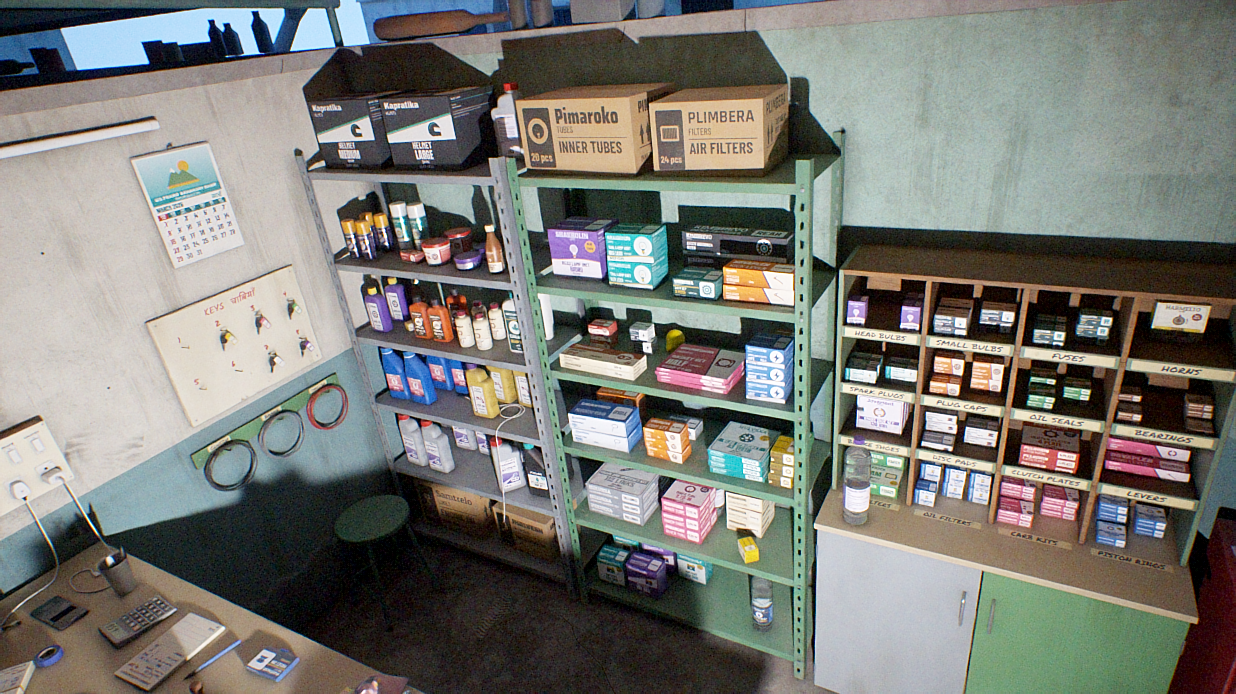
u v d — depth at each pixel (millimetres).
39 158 2039
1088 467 1995
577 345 2580
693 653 2761
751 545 2524
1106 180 1816
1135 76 1700
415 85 2729
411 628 3019
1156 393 1957
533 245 2796
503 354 2697
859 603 2256
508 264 2411
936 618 2140
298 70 2692
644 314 2685
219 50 3204
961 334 1936
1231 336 1763
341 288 2903
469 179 2336
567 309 2856
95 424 2254
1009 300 2038
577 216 2481
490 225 2478
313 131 2780
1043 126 1829
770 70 2086
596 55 2324
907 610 2179
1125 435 1828
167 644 1842
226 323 2560
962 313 1938
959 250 2034
